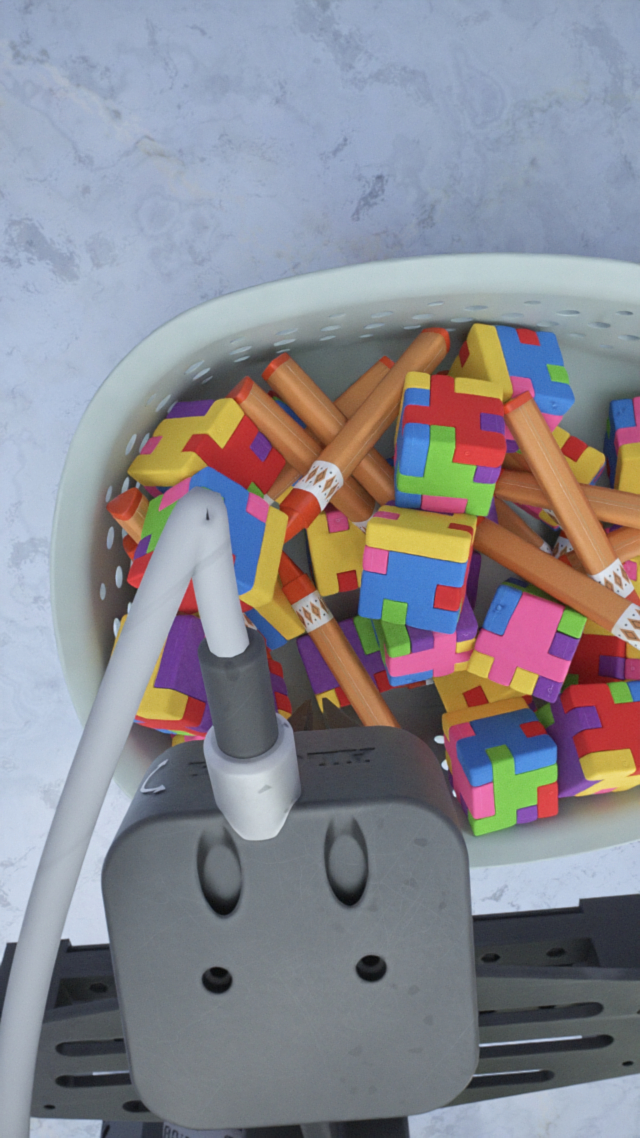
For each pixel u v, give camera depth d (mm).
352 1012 109
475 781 288
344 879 108
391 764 113
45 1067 182
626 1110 452
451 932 107
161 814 104
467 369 297
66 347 325
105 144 309
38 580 345
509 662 287
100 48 302
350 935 107
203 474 247
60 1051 179
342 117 317
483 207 331
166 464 267
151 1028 109
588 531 279
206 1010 109
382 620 292
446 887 106
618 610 272
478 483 267
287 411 303
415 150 323
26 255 315
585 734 285
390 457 347
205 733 267
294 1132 140
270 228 323
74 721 361
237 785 98
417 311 277
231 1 303
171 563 80
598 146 331
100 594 280
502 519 348
